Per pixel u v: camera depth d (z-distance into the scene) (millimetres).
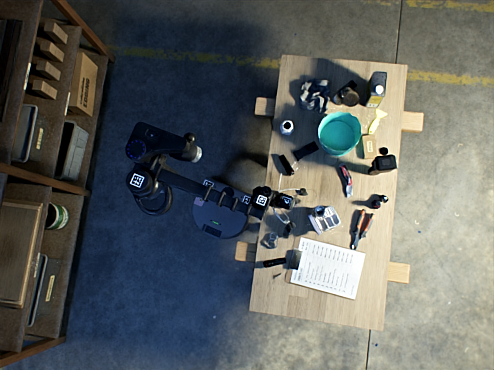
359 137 2044
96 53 3017
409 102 2860
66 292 2804
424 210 2760
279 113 2208
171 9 3118
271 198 1693
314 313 2061
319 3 3014
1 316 2404
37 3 2189
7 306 2408
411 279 2712
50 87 2479
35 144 2520
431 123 2828
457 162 2779
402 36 2924
